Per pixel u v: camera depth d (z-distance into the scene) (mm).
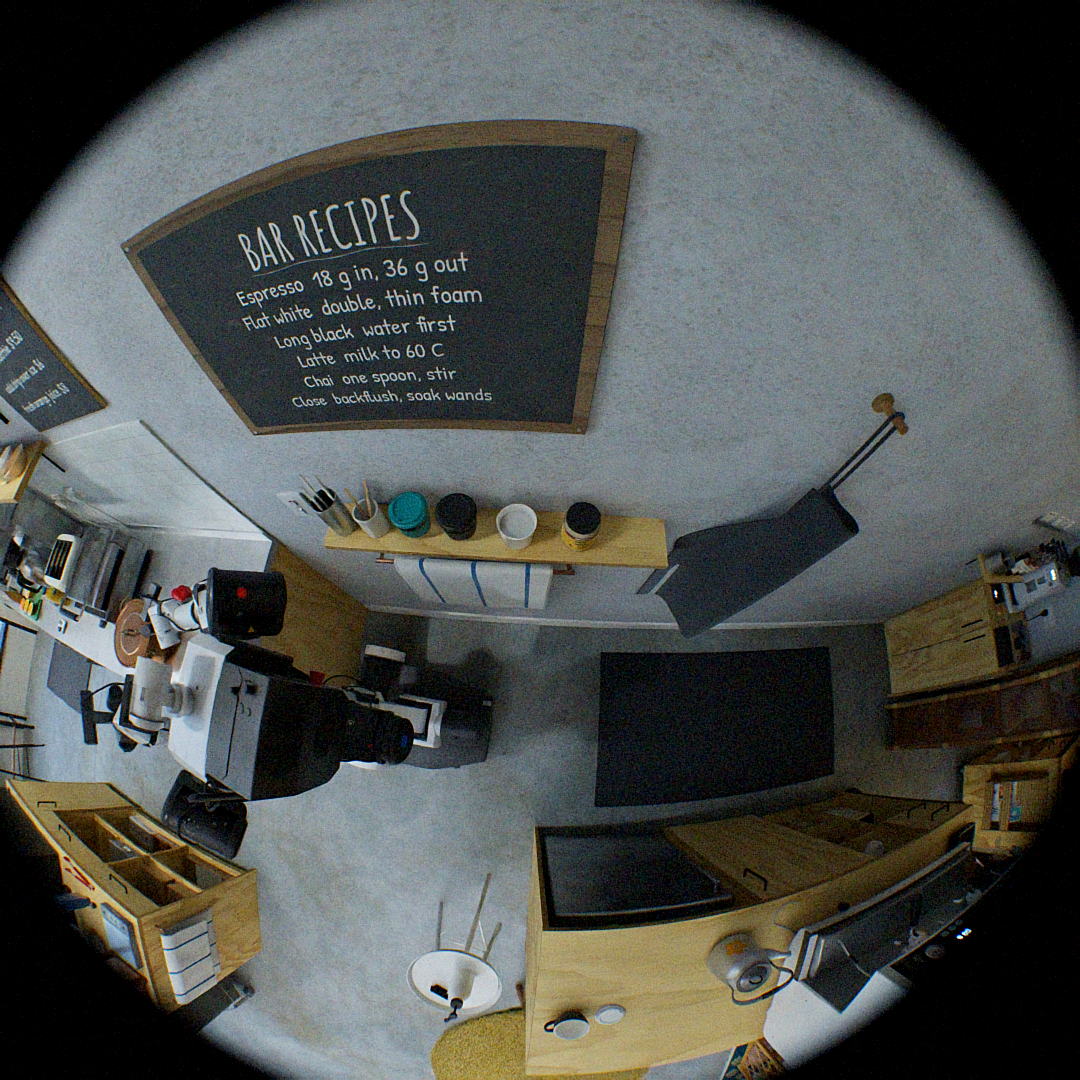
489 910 1296
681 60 125
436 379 497
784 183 205
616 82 157
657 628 1877
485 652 1849
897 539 822
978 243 139
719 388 479
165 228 219
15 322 199
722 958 502
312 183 230
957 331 255
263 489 822
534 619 1829
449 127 198
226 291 326
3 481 450
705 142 193
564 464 689
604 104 178
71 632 926
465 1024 922
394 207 270
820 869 688
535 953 698
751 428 543
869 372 380
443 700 1594
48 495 853
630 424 575
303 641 1308
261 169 201
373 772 1587
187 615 722
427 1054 789
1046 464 353
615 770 1597
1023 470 409
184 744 432
